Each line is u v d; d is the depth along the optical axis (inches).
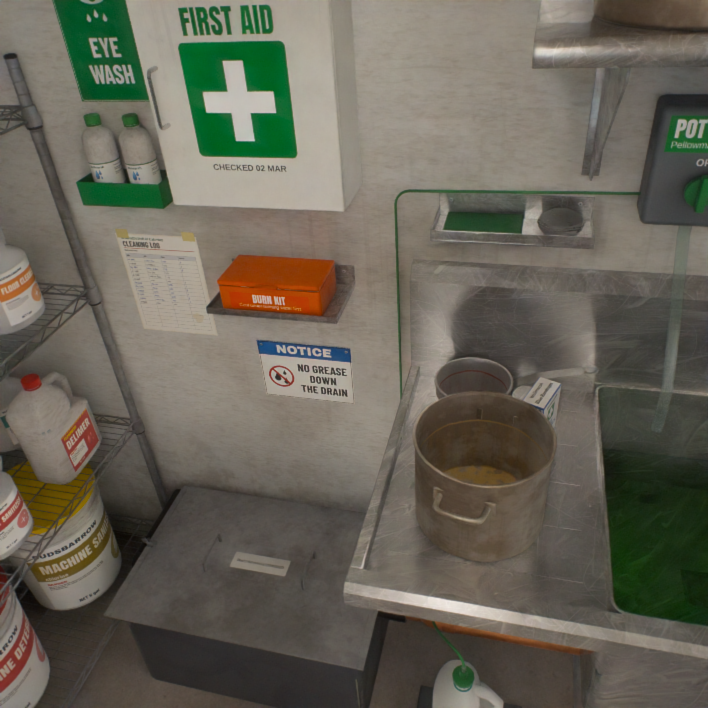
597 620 38.24
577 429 53.27
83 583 73.67
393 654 75.05
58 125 56.77
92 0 49.65
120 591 67.93
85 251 64.25
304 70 43.31
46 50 53.00
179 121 47.62
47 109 56.12
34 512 68.57
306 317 54.21
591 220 48.86
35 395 61.99
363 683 65.14
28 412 61.17
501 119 47.50
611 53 31.03
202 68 44.90
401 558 44.07
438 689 56.52
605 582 41.50
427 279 54.61
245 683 68.81
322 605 65.10
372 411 67.31
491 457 49.55
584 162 47.70
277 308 54.81
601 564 42.70
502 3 43.22
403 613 41.13
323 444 71.95
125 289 65.86
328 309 55.60
